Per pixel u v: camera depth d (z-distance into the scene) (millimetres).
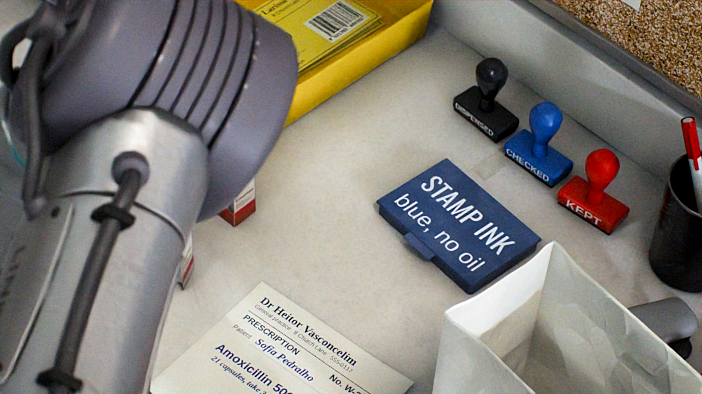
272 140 507
